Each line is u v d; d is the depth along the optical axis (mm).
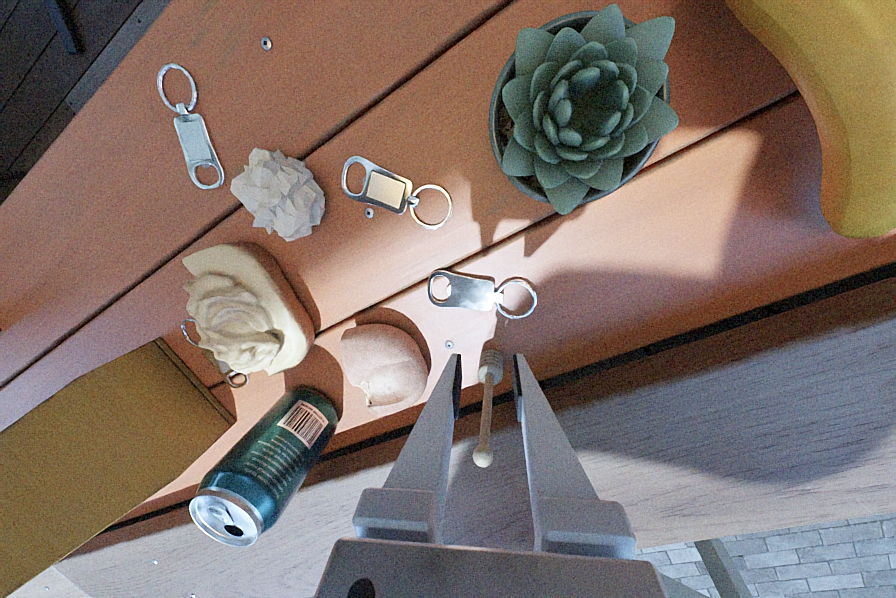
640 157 159
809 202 208
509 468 269
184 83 248
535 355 282
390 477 109
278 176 227
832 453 215
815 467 221
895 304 183
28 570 222
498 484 277
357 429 352
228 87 244
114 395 298
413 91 223
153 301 335
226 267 266
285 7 218
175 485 453
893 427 202
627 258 239
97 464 271
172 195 285
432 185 241
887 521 1349
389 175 244
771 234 218
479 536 306
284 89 237
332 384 334
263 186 226
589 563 76
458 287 266
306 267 289
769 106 199
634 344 263
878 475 215
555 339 273
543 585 73
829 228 211
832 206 167
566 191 163
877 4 110
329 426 320
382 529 92
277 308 273
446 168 238
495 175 234
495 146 168
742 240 222
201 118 253
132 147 275
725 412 217
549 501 94
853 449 211
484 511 293
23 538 226
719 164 209
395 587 75
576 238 240
